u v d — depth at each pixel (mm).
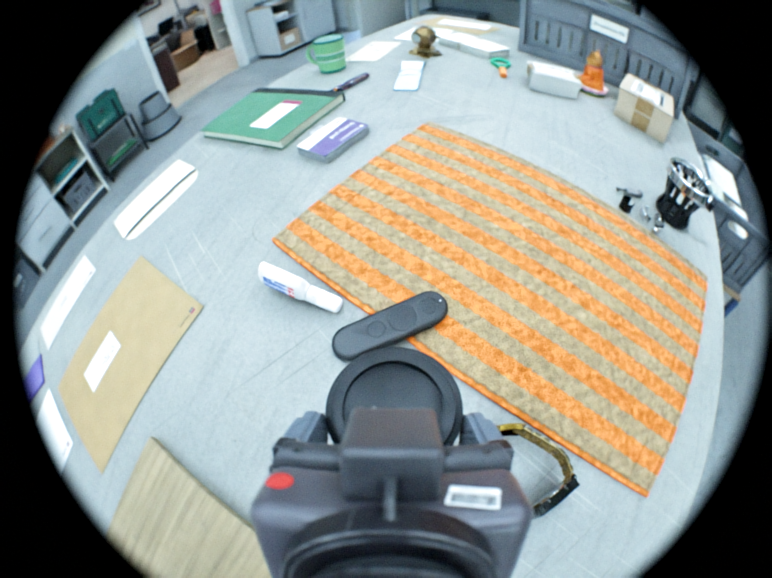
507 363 357
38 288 1634
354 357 367
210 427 341
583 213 466
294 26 3112
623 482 262
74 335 424
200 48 4404
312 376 371
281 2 2595
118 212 598
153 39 3647
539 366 351
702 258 408
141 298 448
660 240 429
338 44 749
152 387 369
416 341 380
